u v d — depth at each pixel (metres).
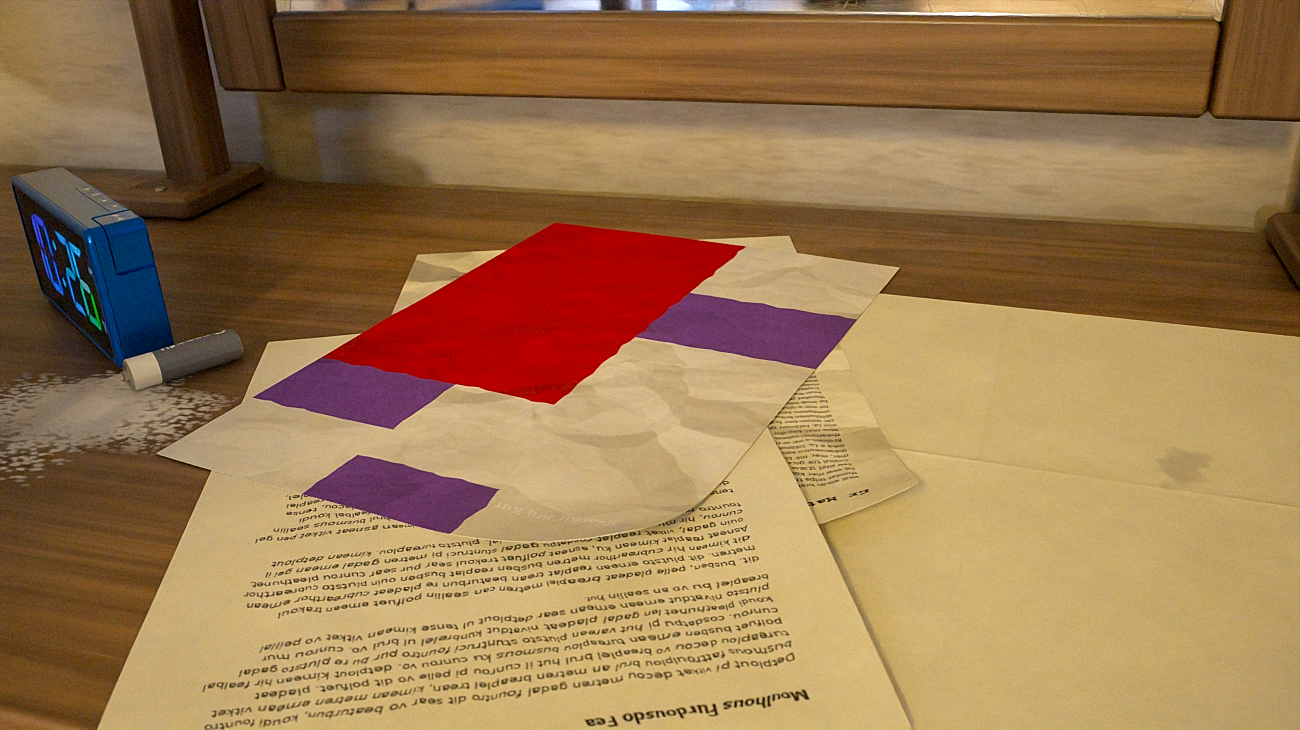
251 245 0.646
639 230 0.644
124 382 0.482
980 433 0.413
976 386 0.448
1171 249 0.585
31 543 0.370
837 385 0.452
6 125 0.854
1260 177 0.614
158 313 0.492
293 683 0.302
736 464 0.395
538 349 0.491
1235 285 0.537
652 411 0.435
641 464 0.399
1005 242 0.603
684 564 0.344
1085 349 0.476
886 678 0.287
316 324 0.534
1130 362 0.463
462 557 0.352
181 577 0.349
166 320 0.496
